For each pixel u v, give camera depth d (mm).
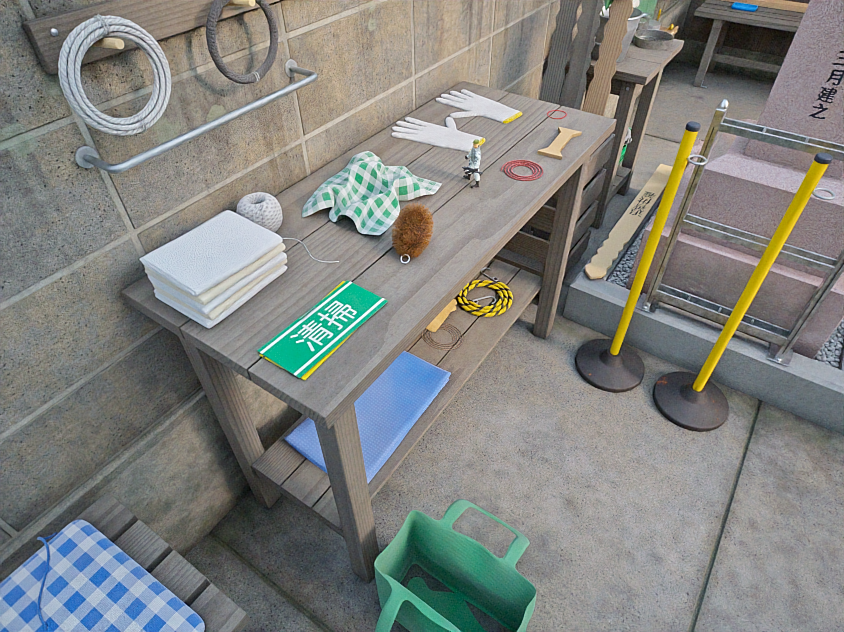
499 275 1778
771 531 1391
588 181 1770
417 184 1097
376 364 797
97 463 1026
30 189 749
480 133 1324
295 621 1244
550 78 1835
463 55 1529
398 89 1346
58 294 839
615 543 1370
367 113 1283
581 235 1987
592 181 1853
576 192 1465
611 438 1590
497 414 1652
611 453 1555
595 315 1863
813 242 1469
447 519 1148
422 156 1242
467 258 974
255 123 1022
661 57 1968
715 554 1352
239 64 943
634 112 3170
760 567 1327
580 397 1697
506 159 1232
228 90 946
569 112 1407
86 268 860
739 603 1269
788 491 1470
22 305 801
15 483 902
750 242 1444
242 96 974
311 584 1302
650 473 1509
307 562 1339
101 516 986
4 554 931
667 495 1462
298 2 996
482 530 1395
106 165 764
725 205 1543
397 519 1416
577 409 1664
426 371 1466
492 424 1626
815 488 1476
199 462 1255
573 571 1322
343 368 791
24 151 724
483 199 1113
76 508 1013
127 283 931
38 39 674
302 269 953
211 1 839
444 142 1276
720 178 1507
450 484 1487
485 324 1617
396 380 1448
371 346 822
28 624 831
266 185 1106
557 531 1393
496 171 1193
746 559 1341
